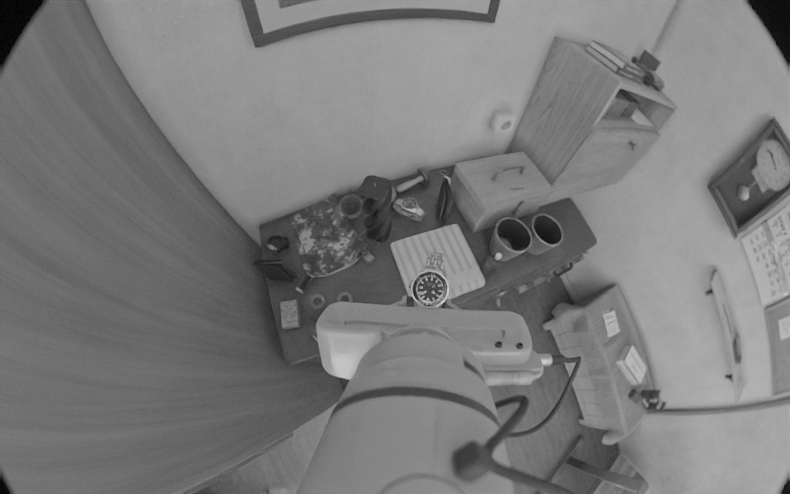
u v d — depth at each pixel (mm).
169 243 324
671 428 651
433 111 584
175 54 205
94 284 147
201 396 286
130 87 190
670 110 432
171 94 265
